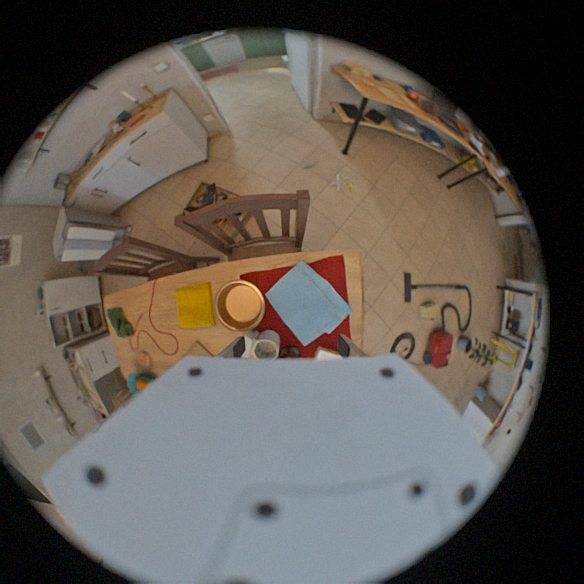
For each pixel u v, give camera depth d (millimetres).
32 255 630
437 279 985
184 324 678
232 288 619
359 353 108
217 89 724
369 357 65
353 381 50
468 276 827
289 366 67
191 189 1236
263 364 70
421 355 1181
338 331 585
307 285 557
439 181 642
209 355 693
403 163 745
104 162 543
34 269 711
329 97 447
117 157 580
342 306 535
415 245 981
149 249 597
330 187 1036
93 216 984
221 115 780
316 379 55
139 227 1422
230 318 635
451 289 949
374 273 1143
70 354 1155
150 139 573
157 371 810
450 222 763
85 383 1214
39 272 803
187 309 662
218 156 1106
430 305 994
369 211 1019
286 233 662
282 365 68
